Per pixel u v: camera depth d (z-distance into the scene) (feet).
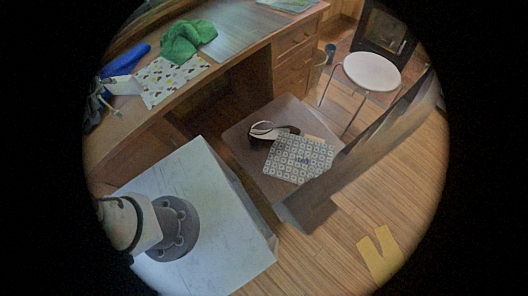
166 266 1.231
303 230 0.399
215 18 2.362
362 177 3.427
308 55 3.125
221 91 4.741
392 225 2.914
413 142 3.673
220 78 4.461
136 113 1.571
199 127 4.406
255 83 3.335
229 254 1.261
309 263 2.790
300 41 2.654
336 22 6.426
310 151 2.213
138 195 0.944
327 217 0.409
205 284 1.160
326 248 2.879
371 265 2.626
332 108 4.329
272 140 2.197
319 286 2.589
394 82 2.665
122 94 1.733
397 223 2.916
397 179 3.319
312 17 2.288
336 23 6.384
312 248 2.904
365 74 2.793
